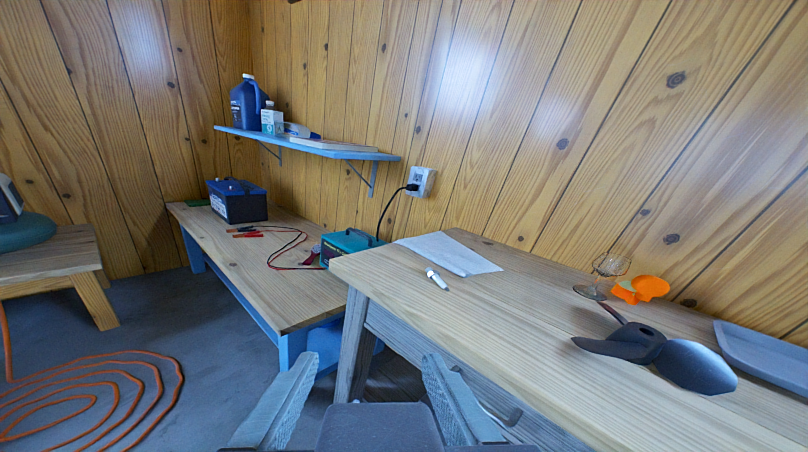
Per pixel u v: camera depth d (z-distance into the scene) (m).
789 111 0.388
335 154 0.721
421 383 0.866
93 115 1.126
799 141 0.390
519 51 0.591
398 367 0.915
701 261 0.490
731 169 0.438
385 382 0.853
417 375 0.894
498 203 0.717
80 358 0.996
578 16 0.512
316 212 1.373
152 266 1.561
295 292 0.810
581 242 0.611
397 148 0.899
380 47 0.835
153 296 1.381
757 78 0.399
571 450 0.319
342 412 0.078
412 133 0.842
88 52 1.038
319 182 1.277
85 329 1.133
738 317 0.478
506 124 0.650
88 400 0.872
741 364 0.358
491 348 0.343
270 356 1.124
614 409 0.280
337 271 0.509
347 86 0.978
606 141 0.534
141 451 0.762
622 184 0.535
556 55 0.550
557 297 0.490
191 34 1.198
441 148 0.787
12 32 0.915
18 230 0.899
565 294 0.505
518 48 0.591
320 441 0.067
